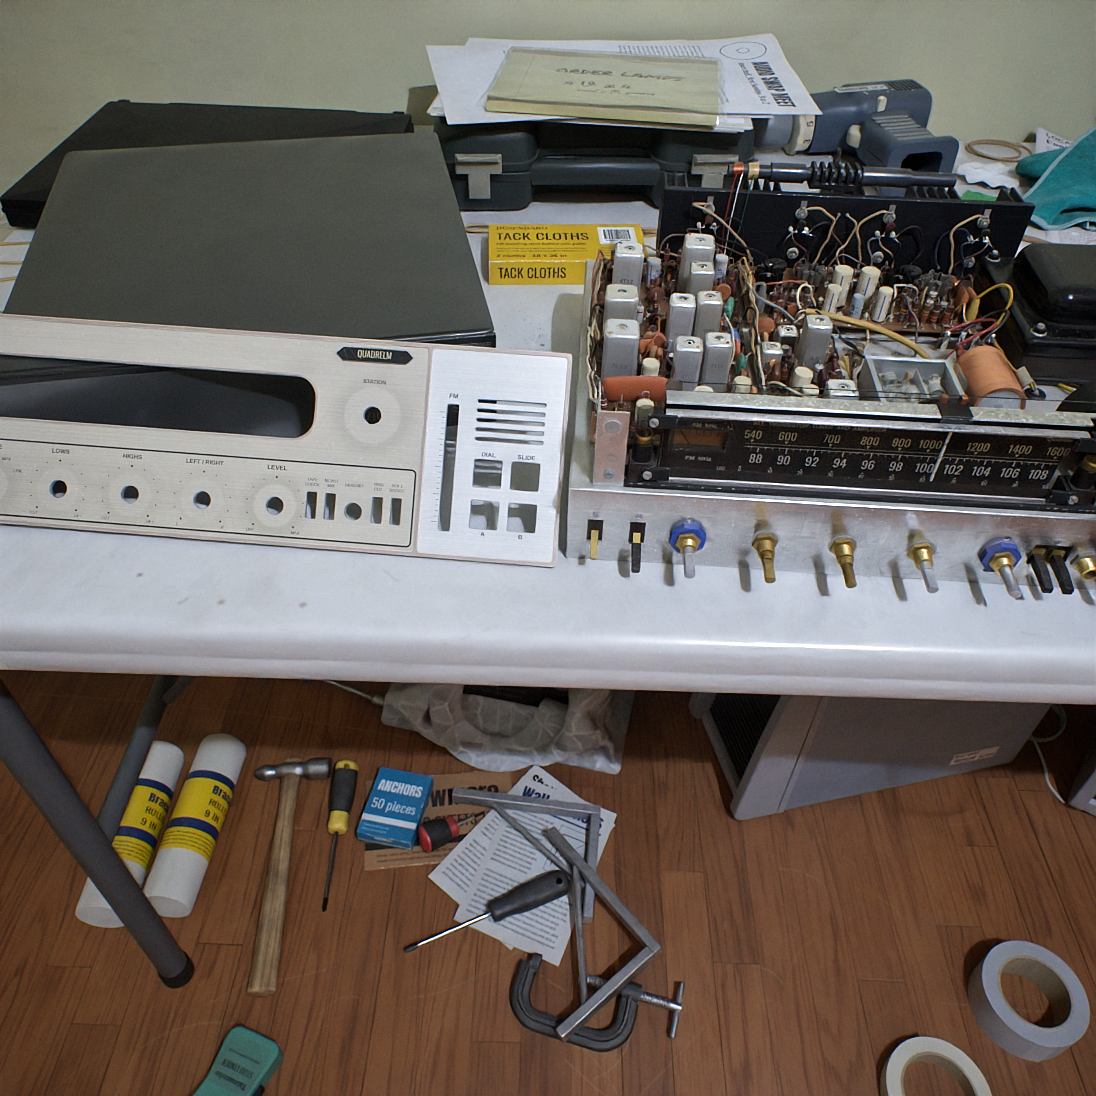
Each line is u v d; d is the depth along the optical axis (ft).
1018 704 3.812
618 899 3.557
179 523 1.732
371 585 1.668
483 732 4.203
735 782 4.025
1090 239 2.763
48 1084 3.207
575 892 3.621
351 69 3.303
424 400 1.712
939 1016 3.427
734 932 3.640
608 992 3.324
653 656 1.603
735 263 2.082
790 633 1.604
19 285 1.933
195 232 2.115
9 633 1.605
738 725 4.009
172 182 2.291
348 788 3.973
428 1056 3.295
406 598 1.646
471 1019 3.387
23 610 1.608
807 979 3.514
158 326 1.730
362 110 3.402
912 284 2.058
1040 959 3.432
